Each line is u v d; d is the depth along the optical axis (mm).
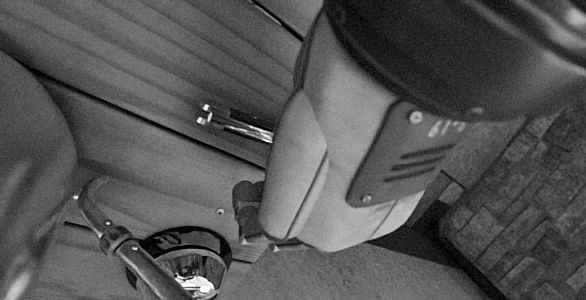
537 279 1485
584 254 1349
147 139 186
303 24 185
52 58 145
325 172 86
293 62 196
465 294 1434
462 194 1951
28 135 104
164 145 192
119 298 243
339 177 86
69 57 148
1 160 87
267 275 678
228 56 179
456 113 54
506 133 1790
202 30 167
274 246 145
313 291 730
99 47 151
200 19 163
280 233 100
